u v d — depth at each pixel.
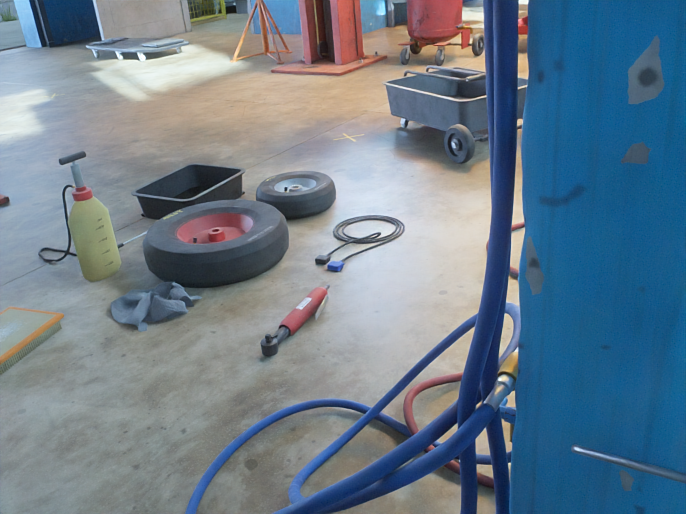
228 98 3.740
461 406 0.588
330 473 1.094
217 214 1.935
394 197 2.178
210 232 1.835
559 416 0.533
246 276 1.721
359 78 3.943
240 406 1.270
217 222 1.932
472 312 1.505
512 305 0.855
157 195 2.254
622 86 0.406
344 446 1.149
